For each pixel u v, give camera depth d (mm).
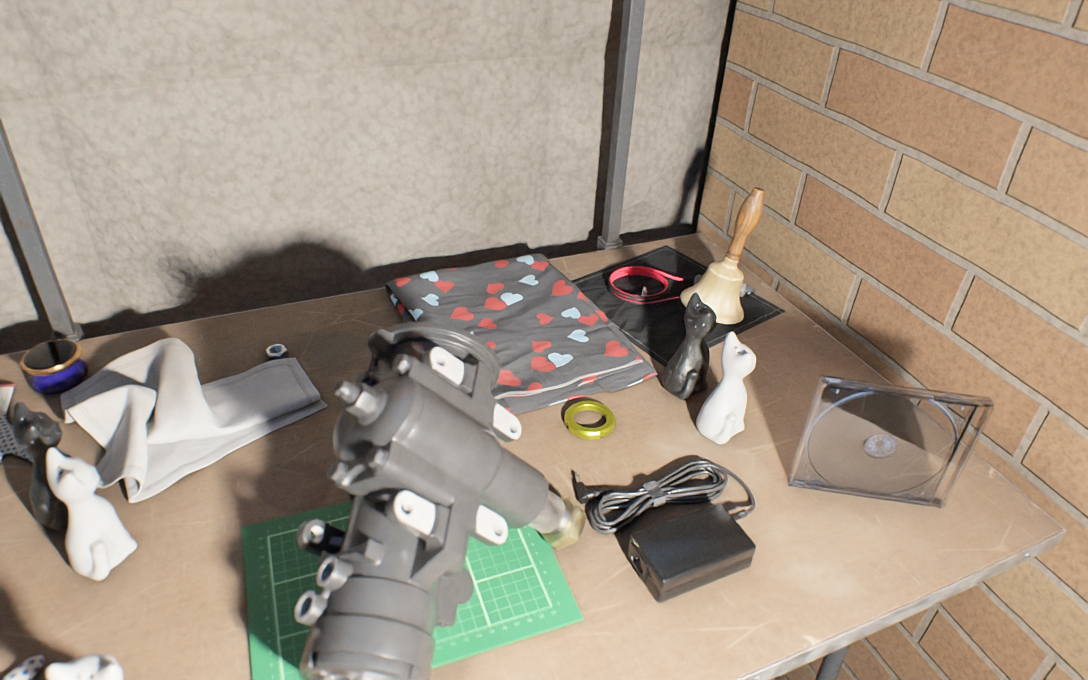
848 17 827
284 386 771
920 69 754
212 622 557
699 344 770
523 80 983
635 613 580
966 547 647
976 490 705
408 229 1018
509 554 617
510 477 553
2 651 526
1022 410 723
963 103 717
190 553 607
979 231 730
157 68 802
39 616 550
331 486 674
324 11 844
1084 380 657
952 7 704
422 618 489
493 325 885
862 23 811
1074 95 615
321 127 914
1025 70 651
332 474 495
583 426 754
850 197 879
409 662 466
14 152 787
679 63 1064
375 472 477
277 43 835
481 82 962
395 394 496
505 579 597
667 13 997
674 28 1022
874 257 863
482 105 974
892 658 964
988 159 705
